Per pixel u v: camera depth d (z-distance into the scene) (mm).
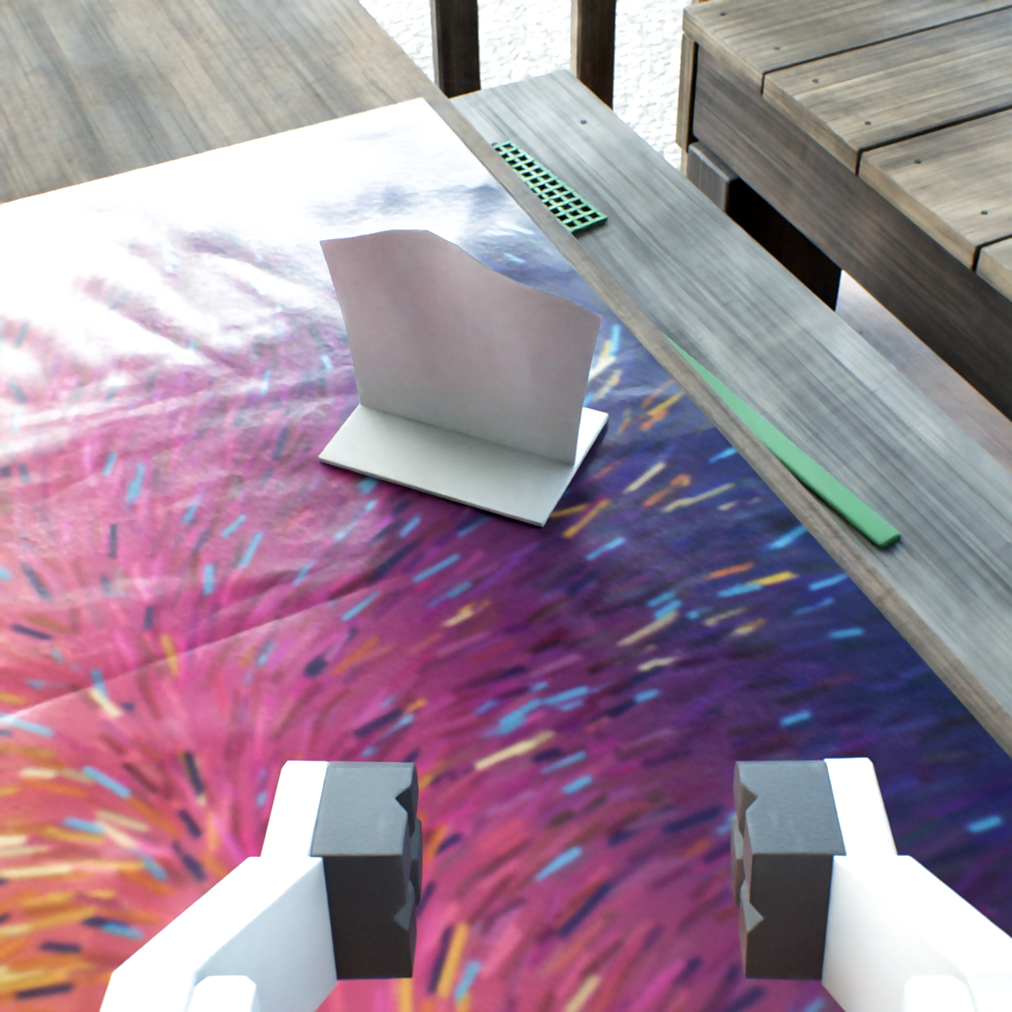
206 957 146
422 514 434
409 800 170
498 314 416
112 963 335
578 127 1161
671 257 1039
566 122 1167
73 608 410
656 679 389
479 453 448
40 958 337
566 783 367
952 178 1140
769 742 375
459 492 436
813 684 387
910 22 1314
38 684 392
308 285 513
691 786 366
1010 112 1205
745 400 931
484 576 416
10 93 610
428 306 428
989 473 882
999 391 1111
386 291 428
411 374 446
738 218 1381
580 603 408
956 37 1293
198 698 388
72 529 432
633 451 451
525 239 529
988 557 834
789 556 419
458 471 442
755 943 164
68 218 544
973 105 1213
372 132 582
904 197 1136
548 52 2156
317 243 530
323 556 423
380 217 541
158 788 368
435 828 359
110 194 554
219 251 528
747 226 1392
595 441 454
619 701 385
